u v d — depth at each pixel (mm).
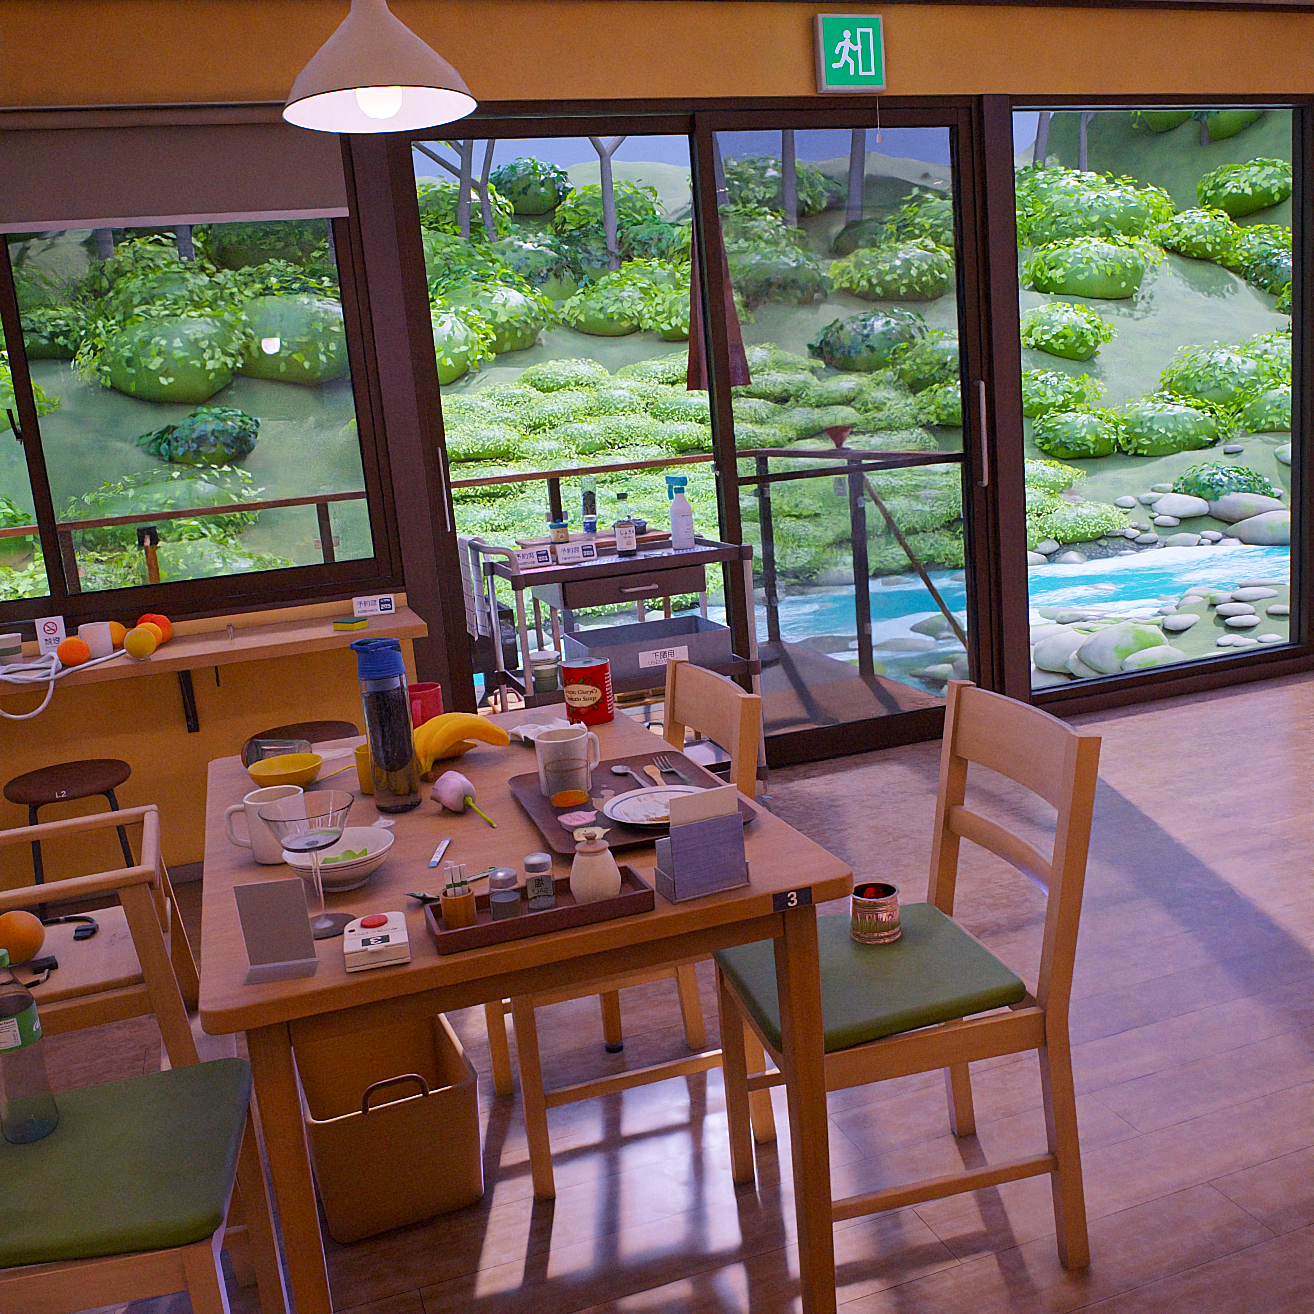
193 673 3728
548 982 1448
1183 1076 2308
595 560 3845
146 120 3425
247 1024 1301
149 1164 1512
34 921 1944
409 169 3753
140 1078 1722
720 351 4116
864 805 3957
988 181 4289
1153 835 3490
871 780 4199
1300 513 5034
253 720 3805
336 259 3706
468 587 3726
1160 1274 1810
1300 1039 2393
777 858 1576
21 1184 1491
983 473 4450
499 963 1379
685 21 3880
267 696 3807
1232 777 3904
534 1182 2108
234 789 2101
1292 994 2563
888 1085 2371
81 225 3442
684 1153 2214
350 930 1397
